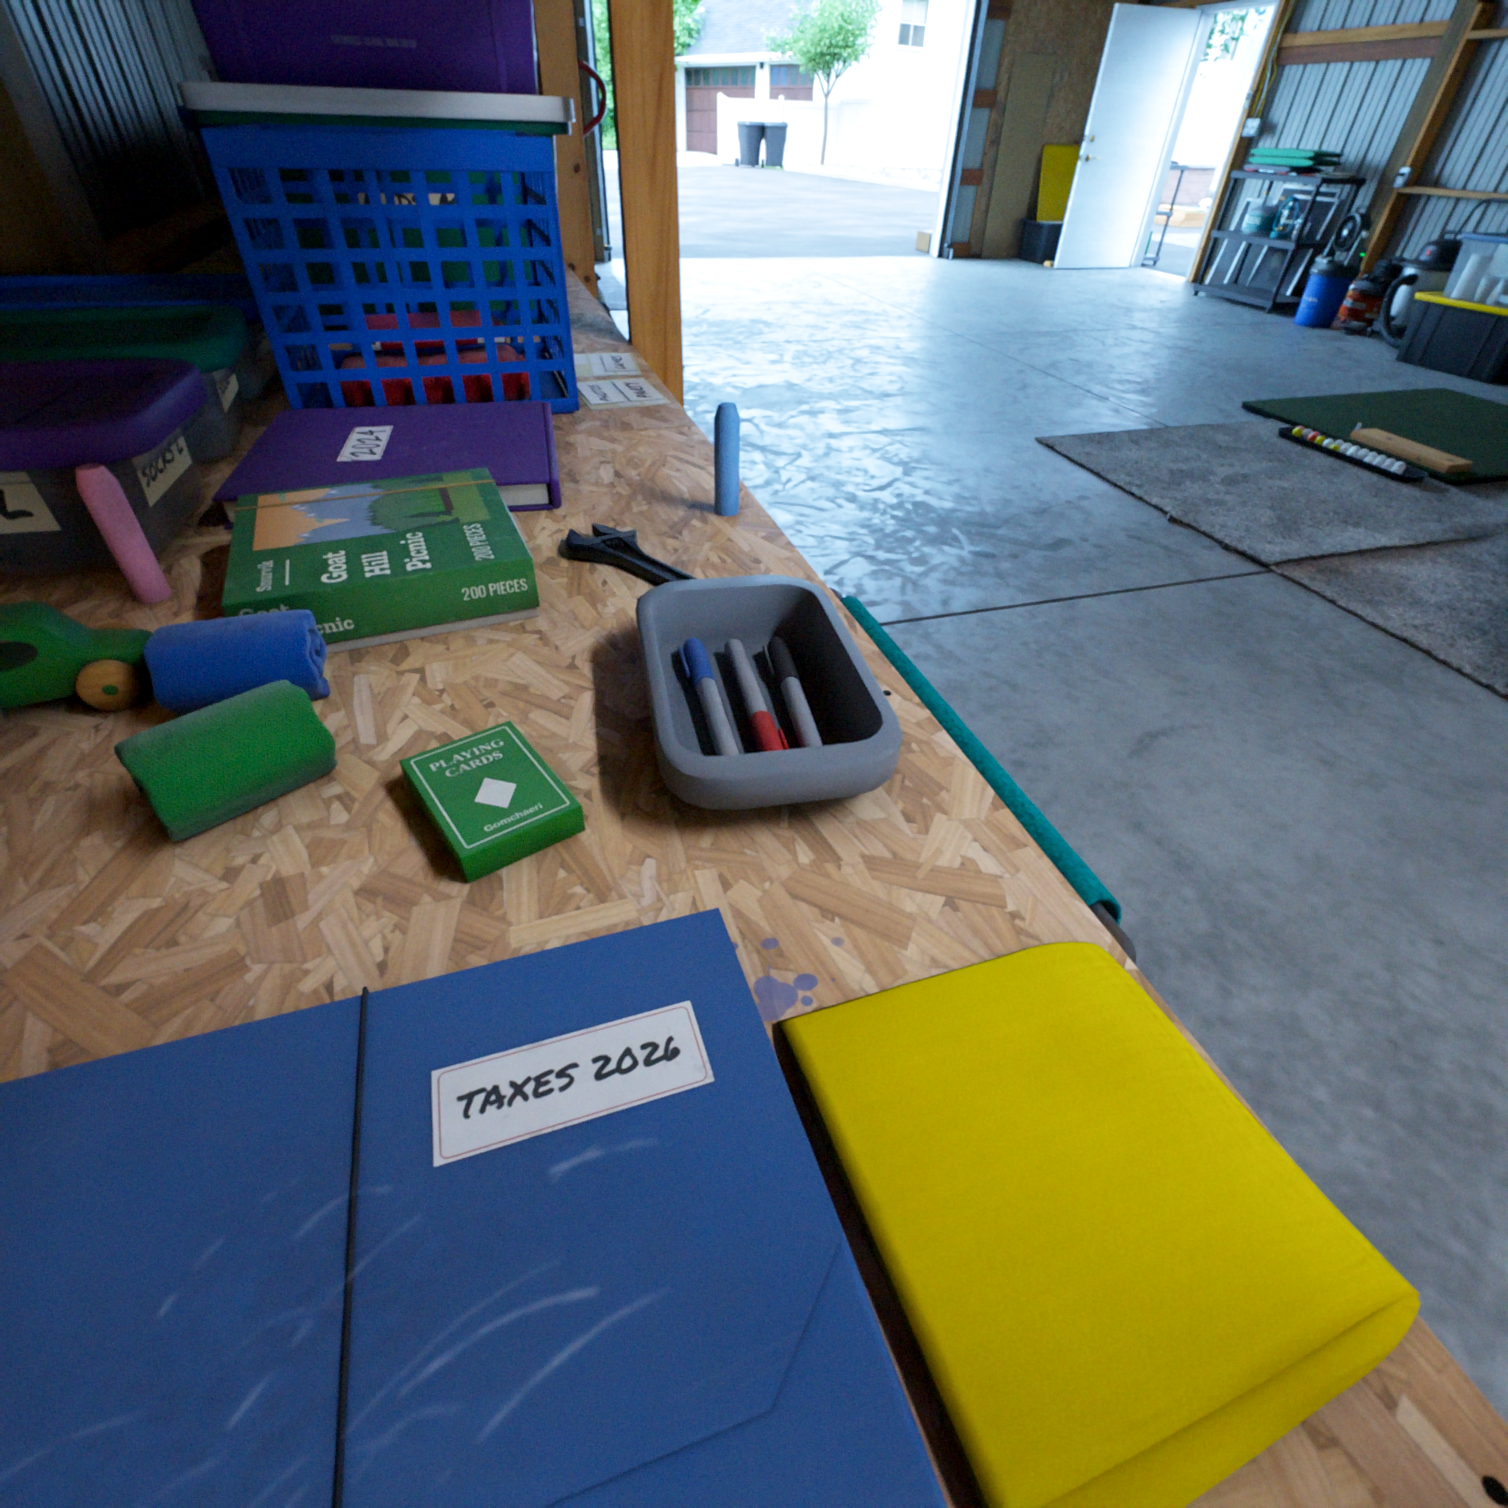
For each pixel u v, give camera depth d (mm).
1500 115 5383
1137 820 1665
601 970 328
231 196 776
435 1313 233
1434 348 5022
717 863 405
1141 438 3720
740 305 6144
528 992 319
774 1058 300
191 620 579
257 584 521
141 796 431
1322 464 3499
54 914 368
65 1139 269
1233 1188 276
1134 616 2367
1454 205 5709
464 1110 280
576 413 1005
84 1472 204
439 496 648
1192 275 7710
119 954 352
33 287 988
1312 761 1839
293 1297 235
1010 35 7617
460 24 1126
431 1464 207
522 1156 269
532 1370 223
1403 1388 242
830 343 5177
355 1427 213
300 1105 280
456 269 1302
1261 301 6522
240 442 884
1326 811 1704
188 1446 209
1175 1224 267
